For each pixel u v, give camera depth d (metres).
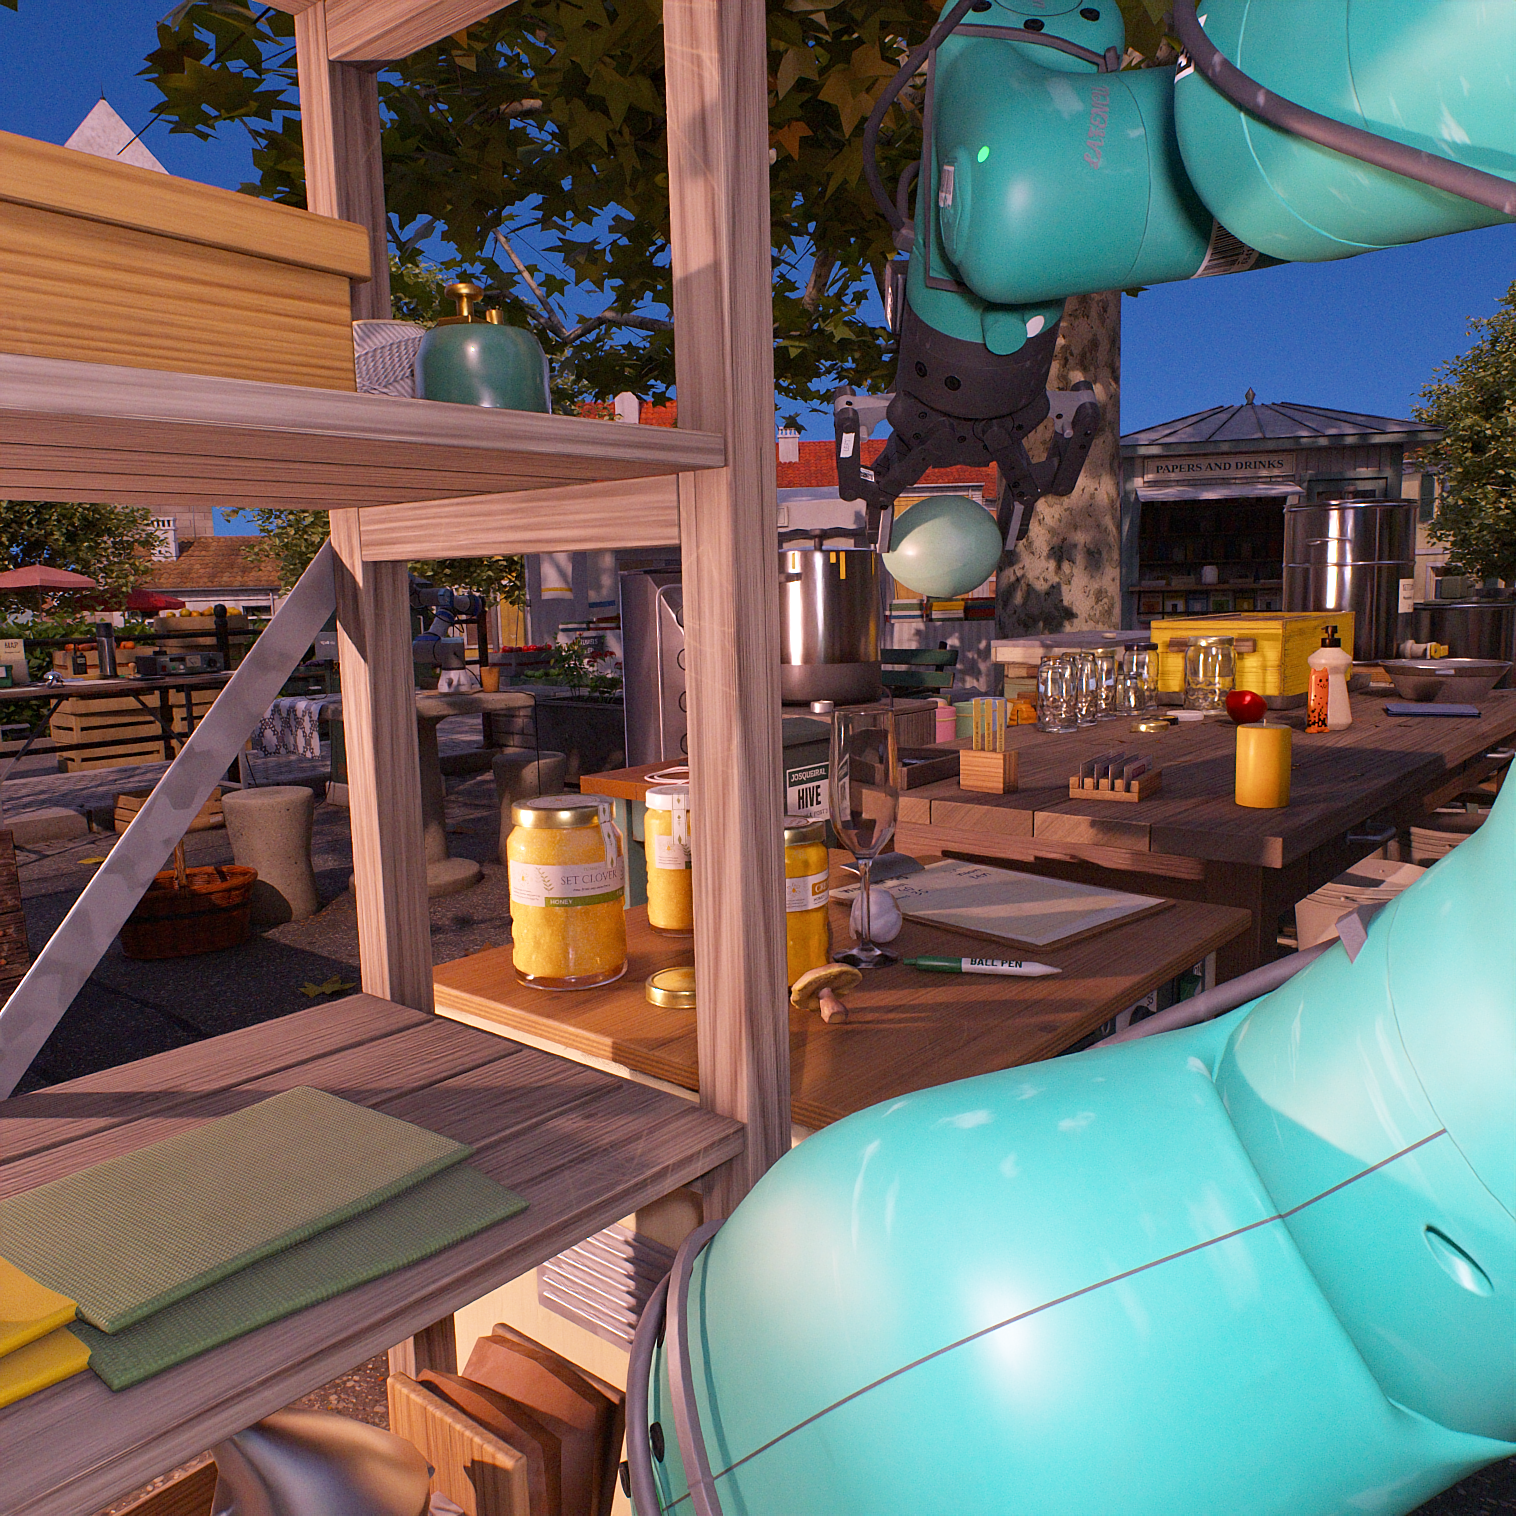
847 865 1.329
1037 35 0.455
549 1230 0.528
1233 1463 0.185
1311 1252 0.203
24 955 2.000
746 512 0.590
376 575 0.795
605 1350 0.946
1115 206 0.431
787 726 1.583
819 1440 0.203
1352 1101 0.195
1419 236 0.293
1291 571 3.111
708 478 0.589
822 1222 0.210
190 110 3.229
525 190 3.786
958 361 0.576
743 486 0.587
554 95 2.980
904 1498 0.186
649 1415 0.289
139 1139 0.622
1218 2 0.304
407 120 3.695
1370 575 2.981
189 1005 3.457
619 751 6.677
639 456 0.538
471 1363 0.737
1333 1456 0.194
